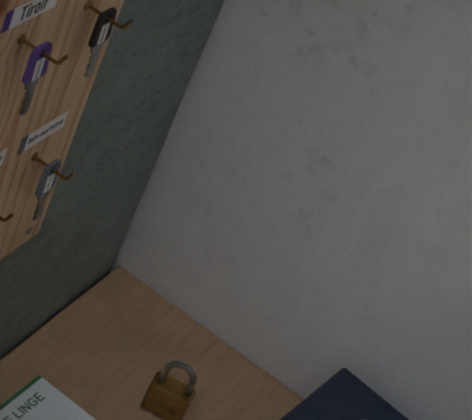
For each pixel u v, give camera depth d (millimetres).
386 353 1276
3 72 865
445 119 1145
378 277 1246
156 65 1143
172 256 1360
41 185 987
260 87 1225
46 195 1008
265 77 1218
